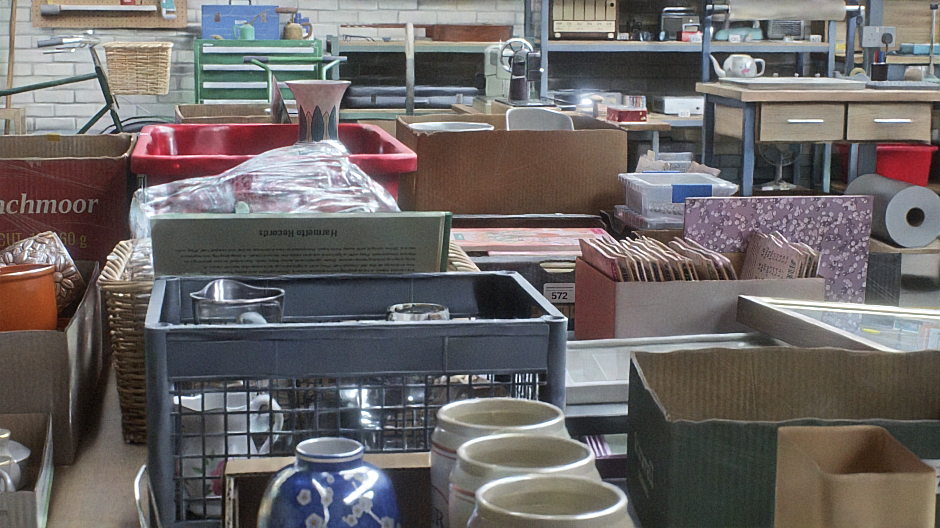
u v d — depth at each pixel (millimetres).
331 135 2728
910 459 1277
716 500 1471
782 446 1329
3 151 2727
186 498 1610
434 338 1615
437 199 3145
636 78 9935
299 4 9588
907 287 7270
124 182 2376
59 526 1634
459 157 3132
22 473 1733
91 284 2111
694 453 1464
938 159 10031
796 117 6746
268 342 1592
